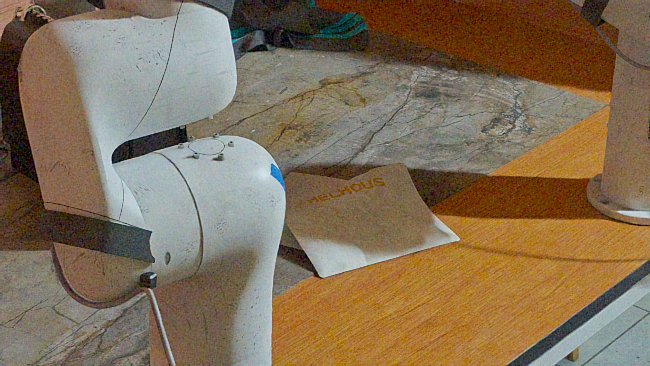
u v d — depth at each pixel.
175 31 1.041
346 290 1.517
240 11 2.113
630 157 1.640
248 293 1.103
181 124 1.078
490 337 1.444
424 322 1.466
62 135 1.010
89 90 1.002
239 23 2.120
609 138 1.663
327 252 1.555
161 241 1.037
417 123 1.877
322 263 1.546
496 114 1.906
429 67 2.041
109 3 1.062
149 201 1.036
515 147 1.820
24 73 1.031
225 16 1.079
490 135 1.849
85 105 1.001
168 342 1.020
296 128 1.857
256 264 1.097
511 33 2.166
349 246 1.569
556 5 2.162
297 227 1.579
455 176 1.747
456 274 1.550
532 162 1.788
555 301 1.505
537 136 1.849
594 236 1.628
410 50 2.095
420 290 1.520
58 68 1.003
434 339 1.439
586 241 1.617
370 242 1.579
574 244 1.611
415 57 2.072
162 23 1.039
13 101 1.682
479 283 1.534
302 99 1.937
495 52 2.099
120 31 1.025
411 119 1.887
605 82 2.010
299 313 1.477
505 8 2.224
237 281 1.099
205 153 1.078
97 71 1.006
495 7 2.236
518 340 1.440
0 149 1.741
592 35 2.139
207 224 1.055
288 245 1.588
